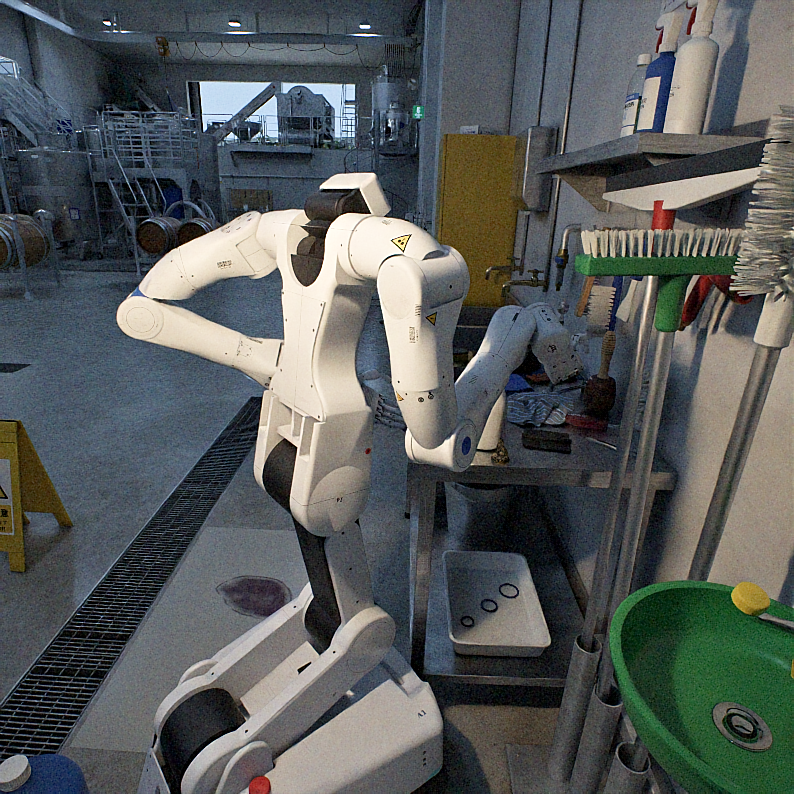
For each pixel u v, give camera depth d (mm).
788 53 844
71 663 1632
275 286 8631
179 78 24376
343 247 771
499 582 1759
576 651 1187
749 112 944
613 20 1624
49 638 1720
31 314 6226
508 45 3206
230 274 1009
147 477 2731
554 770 1323
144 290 981
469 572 1802
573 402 1527
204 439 3177
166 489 2627
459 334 2671
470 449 824
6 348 4862
